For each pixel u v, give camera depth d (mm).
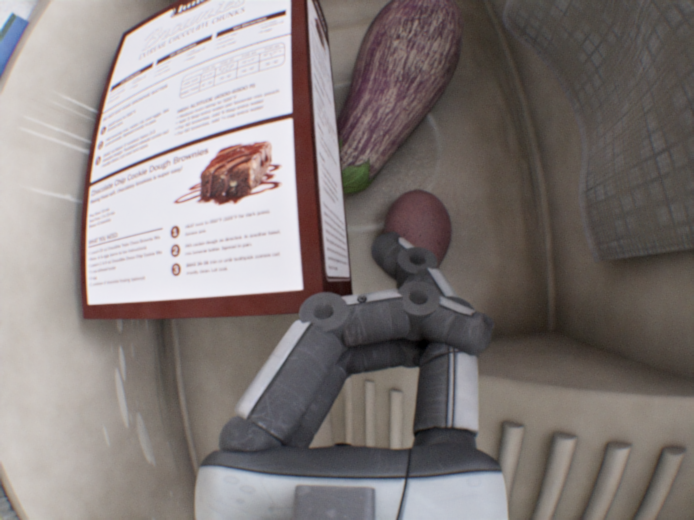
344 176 255
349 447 74
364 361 119
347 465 64
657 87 70
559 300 245
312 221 147
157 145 167
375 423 237
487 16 274
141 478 236
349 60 307
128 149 173
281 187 150
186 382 334
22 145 134
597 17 94
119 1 186
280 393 84
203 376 329
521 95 267
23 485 98
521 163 268
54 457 142
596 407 102
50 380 162
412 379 205
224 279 154
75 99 179
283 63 153
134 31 186
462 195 280
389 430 219
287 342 97
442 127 285
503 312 269
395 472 62
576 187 200
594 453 97
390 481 59
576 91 157
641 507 62
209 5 169
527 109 264
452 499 55
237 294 152
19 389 129
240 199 154
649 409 78
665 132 74
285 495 57
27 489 100
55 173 175
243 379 319
